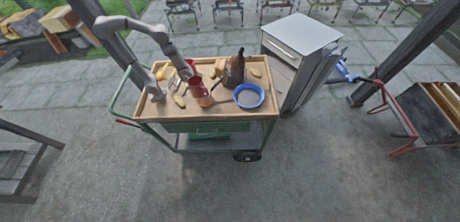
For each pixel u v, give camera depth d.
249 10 3.122
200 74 1.027
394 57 1.164
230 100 0.888
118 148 1.641
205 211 1.265
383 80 1.322
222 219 1.225
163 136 1.679
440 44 2.135
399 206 1.154
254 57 1.028
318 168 1.377
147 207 1.310
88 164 1.564
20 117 2.025
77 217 1.294
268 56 1.360
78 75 2.414
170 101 0.920
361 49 2.227
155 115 0.872
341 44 2.318
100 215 1.295
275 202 1.261
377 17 2.712
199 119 0.817
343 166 1.366
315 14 2.871
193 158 1.520
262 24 2.772
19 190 1.269
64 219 1.289
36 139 1.425
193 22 3.020
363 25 2.578
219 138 1.397
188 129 0.918
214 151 1.335
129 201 1.346
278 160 1.446
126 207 1.320
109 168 1.525
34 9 2.571
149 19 3.282
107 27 0.543
